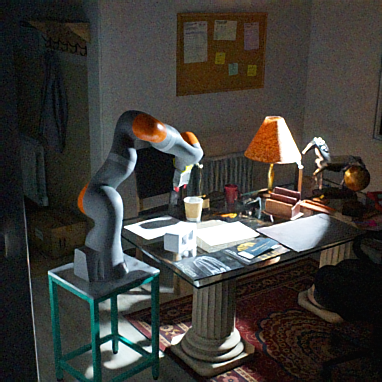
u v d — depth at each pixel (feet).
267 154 11.955
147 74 14.380
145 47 14.146
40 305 13.172
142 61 14.205
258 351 11.677
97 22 13.251
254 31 15.780
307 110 17.588
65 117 15.586
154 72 14.473
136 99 14.402
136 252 14.791
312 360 11.421
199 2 14.632
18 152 6.964
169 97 14.913
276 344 11.918
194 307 11.159
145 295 13.720
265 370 11.099
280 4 16.070
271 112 16.965
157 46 14.319
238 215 16.766
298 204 11.576
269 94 16.736
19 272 7.397
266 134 12.039
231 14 15.198
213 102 15.720
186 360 11.211
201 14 14.697
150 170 14.223
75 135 15.406
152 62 14.365
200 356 11.034
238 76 15.903
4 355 7.596
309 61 17.182
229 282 10.863
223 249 10.067
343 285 10.506
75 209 16.242
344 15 15.869
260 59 16.163
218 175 16.508
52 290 10.047
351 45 15.861
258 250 9.959
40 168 17.382
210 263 9.555
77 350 10.834
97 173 9.652
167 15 14.236
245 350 11.401
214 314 10.906
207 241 10.407
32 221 15.982
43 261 15.239
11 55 6.603
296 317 12.906
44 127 15.488
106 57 13.597
